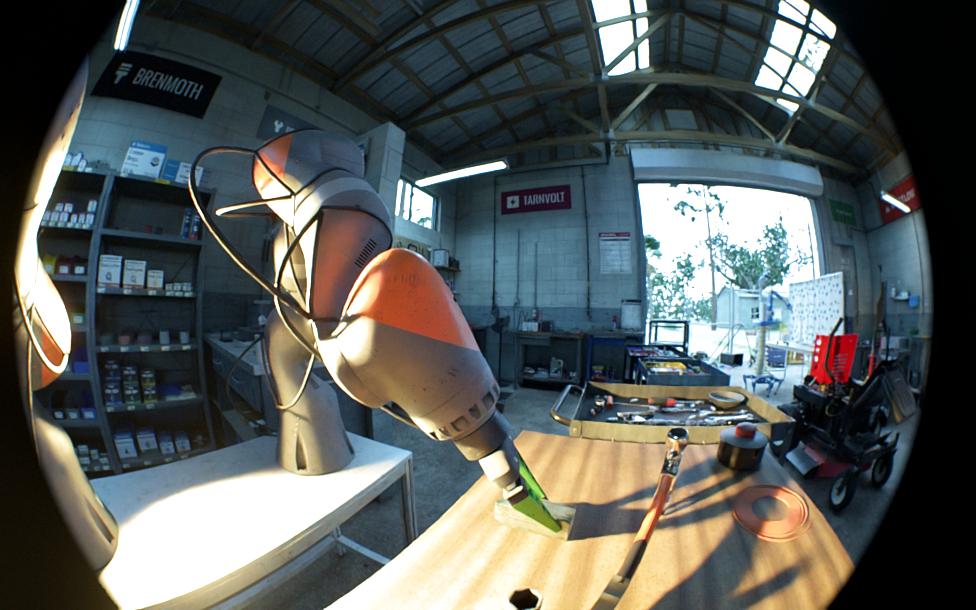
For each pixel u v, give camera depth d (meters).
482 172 2.997
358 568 0.828
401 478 0.746
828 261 1.851
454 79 3.061
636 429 0.591
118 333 0.845
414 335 0.253
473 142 4.345
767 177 2.298
